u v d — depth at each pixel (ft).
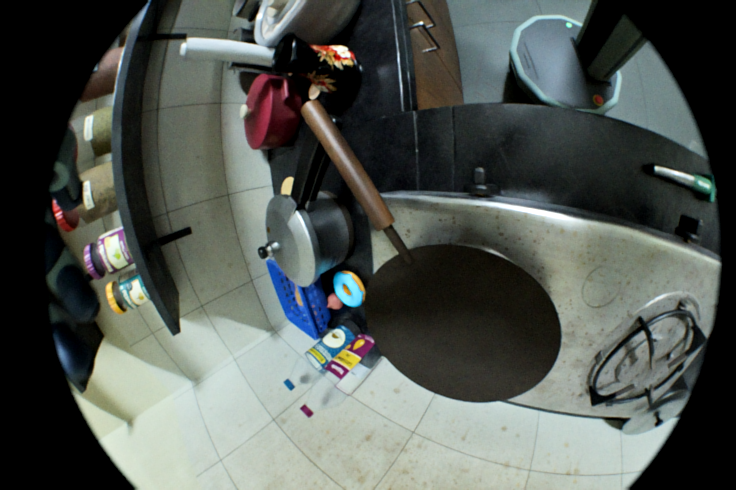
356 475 0.730
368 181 0.519
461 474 0.661
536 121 0.521
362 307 1.632
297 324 2.073
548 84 1.245
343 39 0.787
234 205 1.556
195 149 1.066
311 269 1.083
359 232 1.329
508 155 0.657
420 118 0.810
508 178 0.695
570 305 0.455
